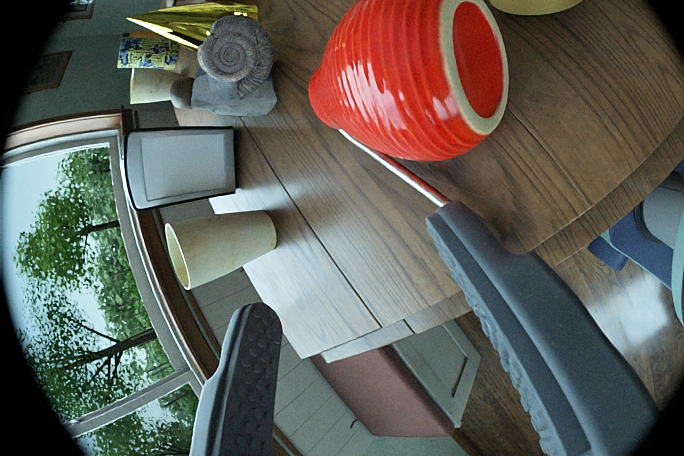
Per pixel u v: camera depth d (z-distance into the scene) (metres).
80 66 0.821
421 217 0.175
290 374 0.830
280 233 0.283
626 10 0.054
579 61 0.089
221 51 0.173
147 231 0.796
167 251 0.826
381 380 0.687
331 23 0.177
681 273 0.136
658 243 0.324
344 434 0.772
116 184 0.895
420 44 0.065
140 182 0.204
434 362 0.770
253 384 0.051
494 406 0.929
